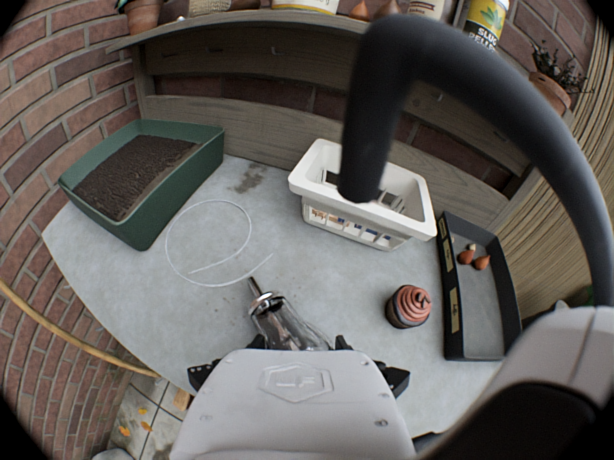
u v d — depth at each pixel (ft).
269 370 0.295
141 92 1.225
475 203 1.182
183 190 1.035
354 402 0.200
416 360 0.702
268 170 1.458
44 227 0.694
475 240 1.293
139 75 1.098
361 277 0.984
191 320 0.694
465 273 1.080
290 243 1.058
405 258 1.110
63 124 0.681
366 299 0.904
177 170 0.911
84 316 1.156
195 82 1.284
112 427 0.934
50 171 0.684
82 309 1.141
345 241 1.128
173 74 1.247
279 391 0.233
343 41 0.832
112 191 0.895
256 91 1.266
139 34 0.621
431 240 1.251
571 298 1.461
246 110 1.220
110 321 0.553
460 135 0.977
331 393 0.226
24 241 0.461
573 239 0.937
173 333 0.633
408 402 0.561
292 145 1.333
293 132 1.262
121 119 1.314
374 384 0.245
